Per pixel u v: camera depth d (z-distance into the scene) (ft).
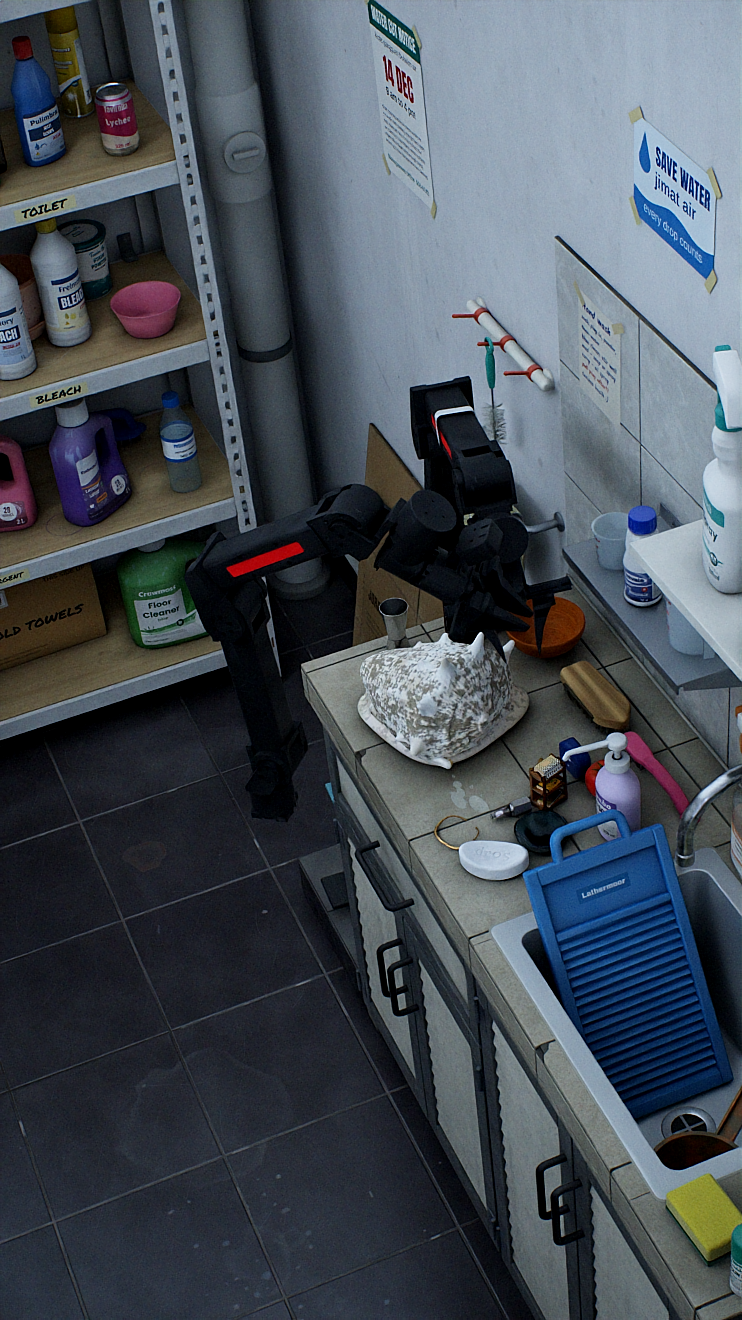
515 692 9.679
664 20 7.655
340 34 11.305
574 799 9.295
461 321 10.930
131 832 13.391
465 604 8.134
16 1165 11.443
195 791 13.631
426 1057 10.458
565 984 8.719
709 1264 7.389
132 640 14.243
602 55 8.254
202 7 12.237
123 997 12.311
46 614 13.998
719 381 6.787
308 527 8.120
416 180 10.875
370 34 10.834
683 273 8.193
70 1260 10.934
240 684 8.860
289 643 14.722
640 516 8.404
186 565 14.846
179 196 13.420
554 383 9.922
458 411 9.129
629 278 8.702
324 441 14.557
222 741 13.986
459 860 9.072
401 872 9.721
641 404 8.946
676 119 7.821
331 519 8.025
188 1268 10.825
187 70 12.926
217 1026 12.069
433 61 10.080
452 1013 9.546
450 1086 10.216
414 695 9.345
